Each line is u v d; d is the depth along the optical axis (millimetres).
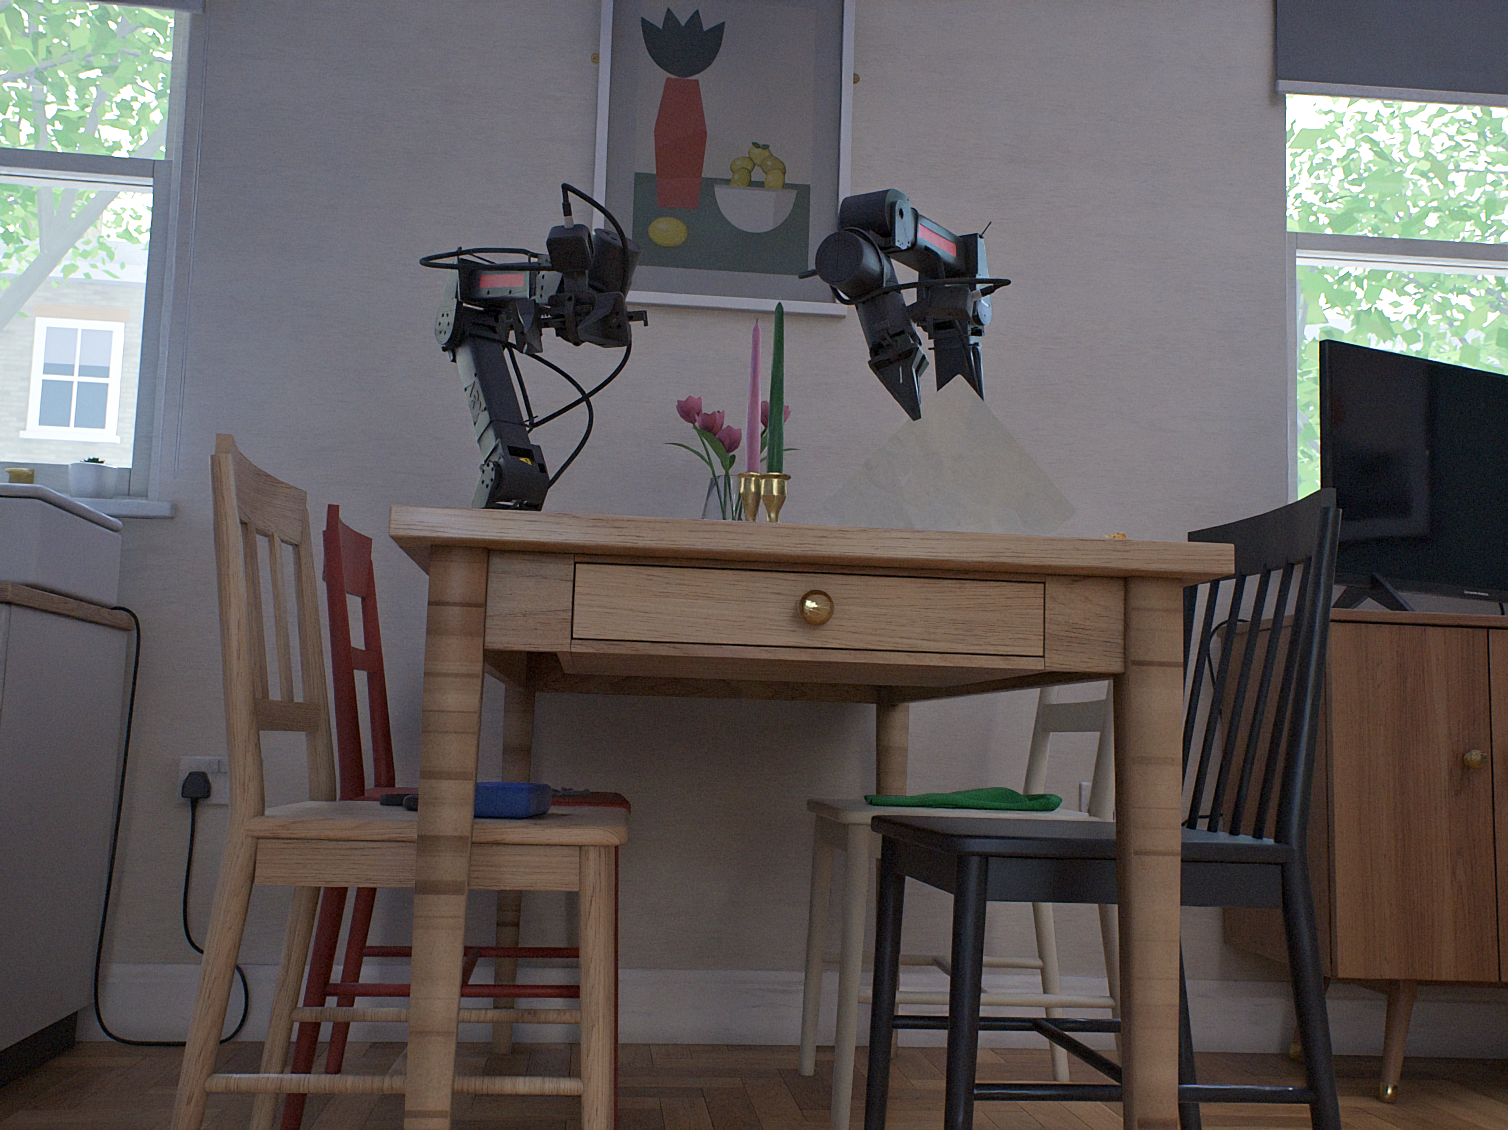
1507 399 2786
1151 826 1431
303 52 2841
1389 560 2605
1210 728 1886
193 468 2731
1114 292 2959
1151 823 1432
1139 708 1442
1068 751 2843
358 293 2800
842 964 2112
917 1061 2608
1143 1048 1410
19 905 2217
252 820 1513
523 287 1865
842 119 2917
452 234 2832
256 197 2800
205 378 2752
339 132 2831
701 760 2768
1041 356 2928
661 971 2711
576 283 1702
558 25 2901
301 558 1916
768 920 2748
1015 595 1455
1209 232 2995
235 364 2761
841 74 2938
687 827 2751
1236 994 2814
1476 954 2420
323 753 1891
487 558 1404
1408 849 2429
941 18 2986
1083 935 2806
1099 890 1589
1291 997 2823
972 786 2816
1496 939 2427
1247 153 3022
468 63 2873
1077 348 2938
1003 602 1453
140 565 2702
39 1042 2385
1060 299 2946
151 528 2711
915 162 2946
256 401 2757
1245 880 1610
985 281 1683
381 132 2839
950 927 2782
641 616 1414
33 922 2276
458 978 1350
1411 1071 2693
